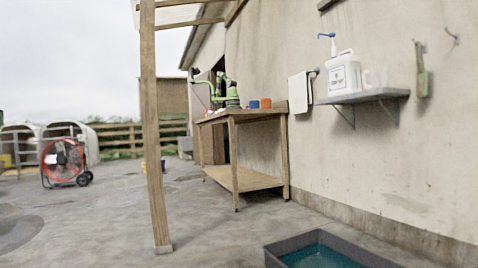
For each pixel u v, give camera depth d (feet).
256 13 8.422
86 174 10.570
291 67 6.624
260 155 9.083
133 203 7.616
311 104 5.920
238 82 10.761
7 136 15.981
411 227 3.459
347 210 4.928
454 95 2.725
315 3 5.322
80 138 15.638
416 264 3.045
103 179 12.389
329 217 5.491
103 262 3.772
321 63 5.406
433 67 2.972
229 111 6.191
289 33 6.539
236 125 11.441
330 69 4.326
